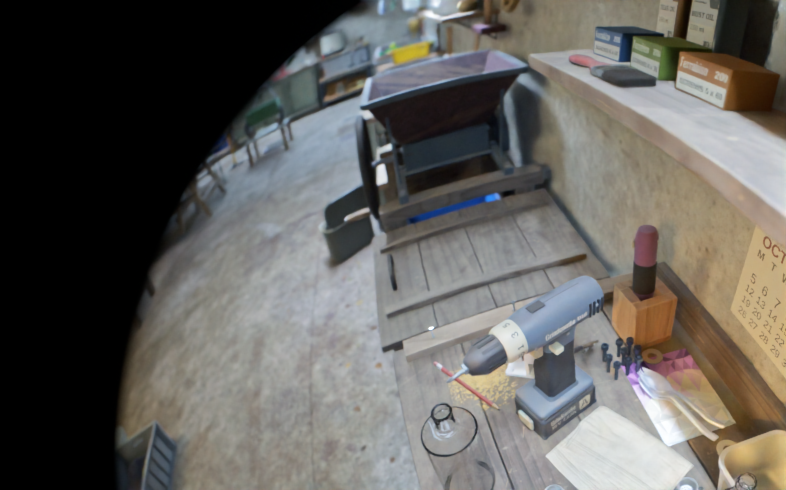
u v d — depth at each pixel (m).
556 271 1.083
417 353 0.790
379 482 1.515
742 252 0.687
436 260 1.080
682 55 0.351
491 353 0.547
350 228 2.053
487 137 1.263
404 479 1.535
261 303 1.953
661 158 0.768
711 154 0.286
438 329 0.819
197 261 2.200
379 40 4.116
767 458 0.730
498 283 1.044
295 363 1.751
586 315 0.623
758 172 0.277
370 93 0.951
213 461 1.431
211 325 1.843
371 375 1.756
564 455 0.724
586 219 1.196
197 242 2.357
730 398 0.825
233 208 2.636
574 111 1.000
